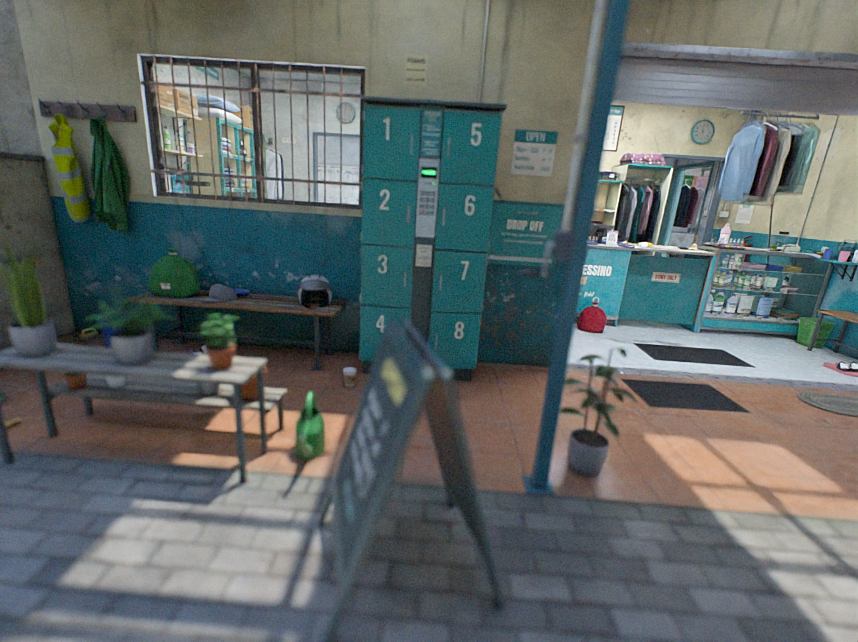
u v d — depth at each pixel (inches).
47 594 51.42
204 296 123.63
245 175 122.08
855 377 143.55
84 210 123.31
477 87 112.87
